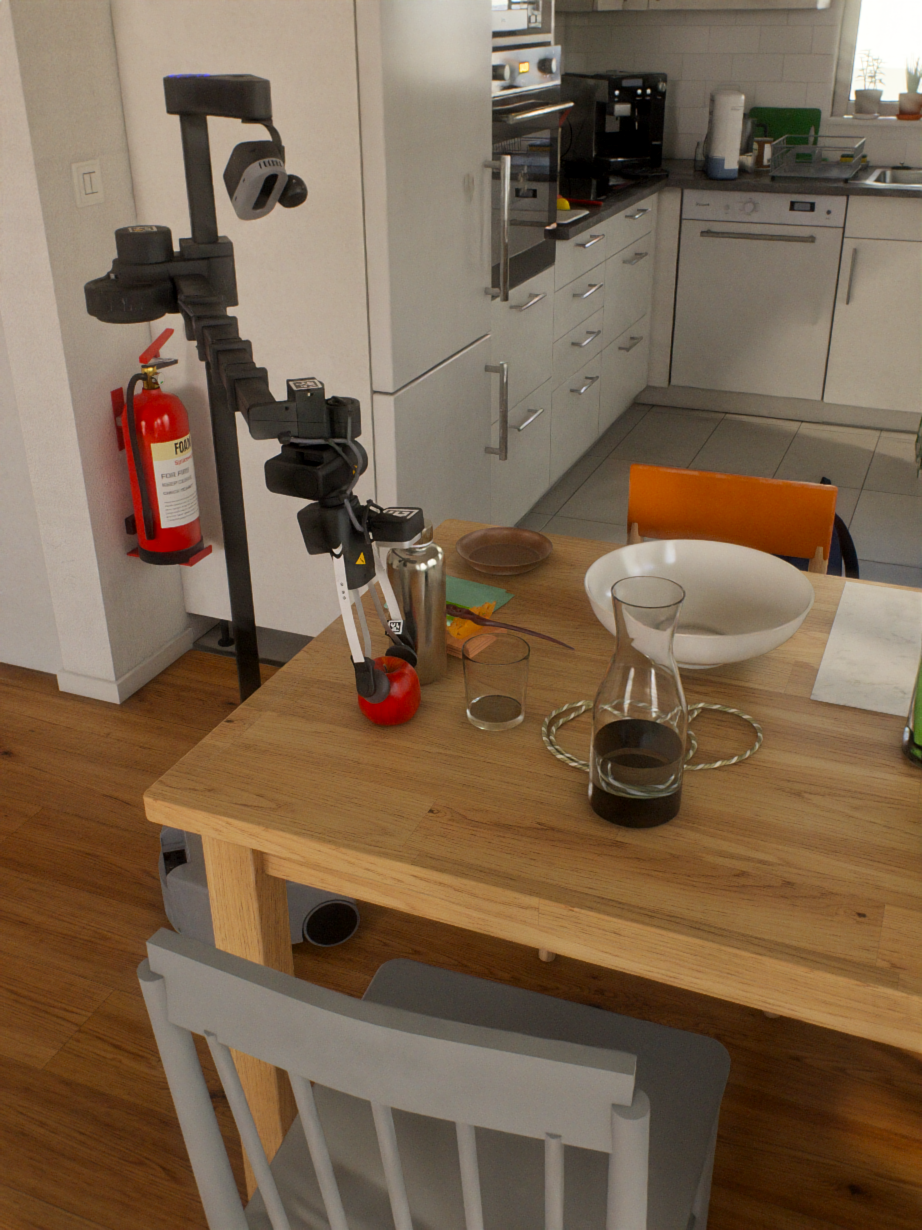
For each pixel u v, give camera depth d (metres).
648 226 4.553
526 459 3.676
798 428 4.750
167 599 3.067
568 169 4.641
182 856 2.238
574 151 4.885
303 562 2.934
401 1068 0.850
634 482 2.074
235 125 2.525
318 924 2.144
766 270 4.580
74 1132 1.823
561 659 1.583
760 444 4.581
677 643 1.449
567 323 3.830
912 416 4.656
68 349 2.576
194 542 2.832
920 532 3.820
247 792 1.324
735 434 4.688
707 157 4.561
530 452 3.700
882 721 1.441
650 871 1.198
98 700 2.949
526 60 3.137
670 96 4.984
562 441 3.988
